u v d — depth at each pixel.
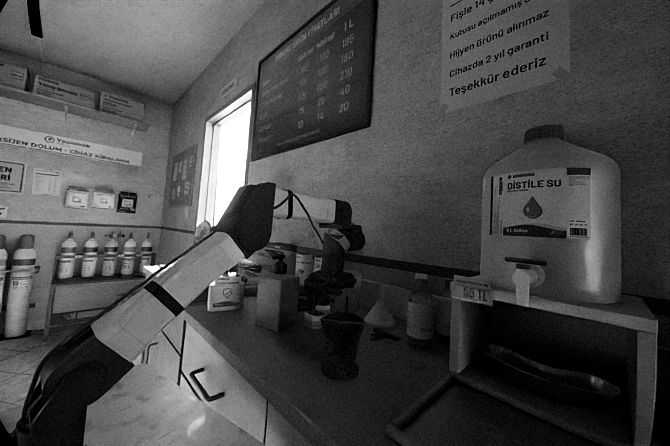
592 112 0.563
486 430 0.352
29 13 1.921
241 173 3.927
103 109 2.746
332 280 0.636
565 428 0.361
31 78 2.584
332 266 0.639
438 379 0.475
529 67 0.650
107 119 2.869
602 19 0.565
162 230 3.235
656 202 0.491
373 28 1.016
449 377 0.455
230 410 0.540
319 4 1.307
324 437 0.333
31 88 2.585
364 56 1.045
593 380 0.452
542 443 0.337
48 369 0.298
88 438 0.365
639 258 0.500
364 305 0.905
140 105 2.958
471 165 0.729
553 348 0.575
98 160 2.910
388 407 0.391
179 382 0.841
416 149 0.855
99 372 0.310
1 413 0.385
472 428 0.354
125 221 3.077
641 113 0.514
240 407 0.512
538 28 0.645
